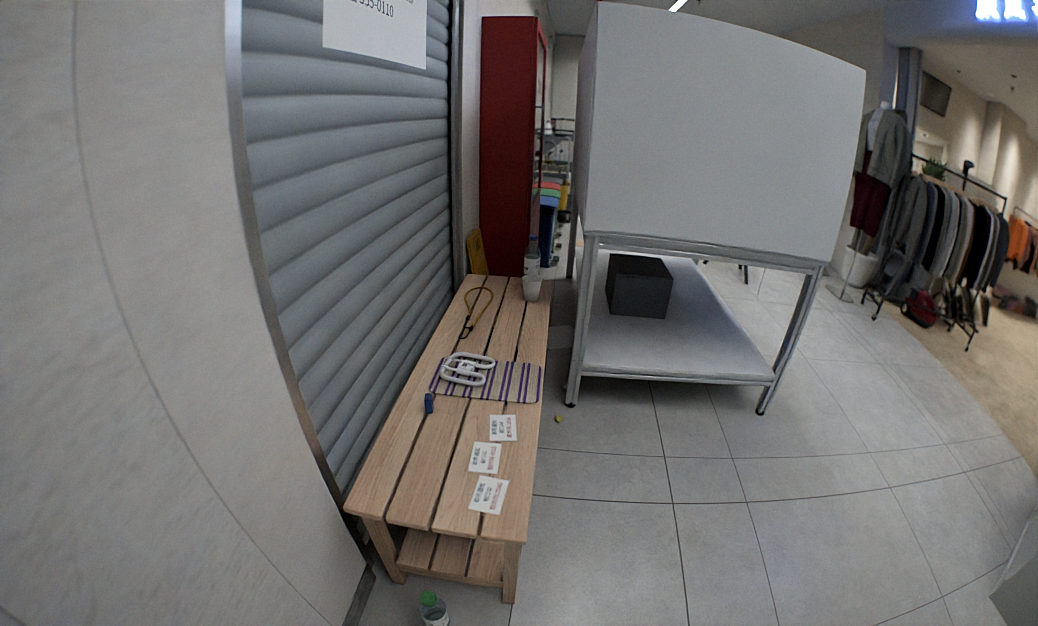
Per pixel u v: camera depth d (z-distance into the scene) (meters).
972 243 1.639
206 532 0.377
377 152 0.929
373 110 0.850
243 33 0.396
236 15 0.346
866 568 0.806
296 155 0.605
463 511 0.710
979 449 1.078
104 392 0.250
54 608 0.123
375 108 0.858
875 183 2.267
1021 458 0.889
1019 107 1.546
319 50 0.589
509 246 2.021
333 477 0.777
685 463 1.353
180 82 0.289
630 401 1.681
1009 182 2.227
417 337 1.382
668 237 1.246
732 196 1.135
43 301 0.178
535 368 1.130
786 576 0.875
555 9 5.101
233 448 0.453
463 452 0.849
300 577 0.586
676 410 1.622
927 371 1.770
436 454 0.840
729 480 1.260
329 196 0.740
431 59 1.166
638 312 1.865
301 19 0.516
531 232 2.079
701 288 2.216
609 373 1.543
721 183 1.122
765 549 0.980
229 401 0.449
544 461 1.383
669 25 0.912
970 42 1.114
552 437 1.491
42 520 0.148
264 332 0.524
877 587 0.728
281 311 0.638
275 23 0.453
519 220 1.948
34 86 0.120
